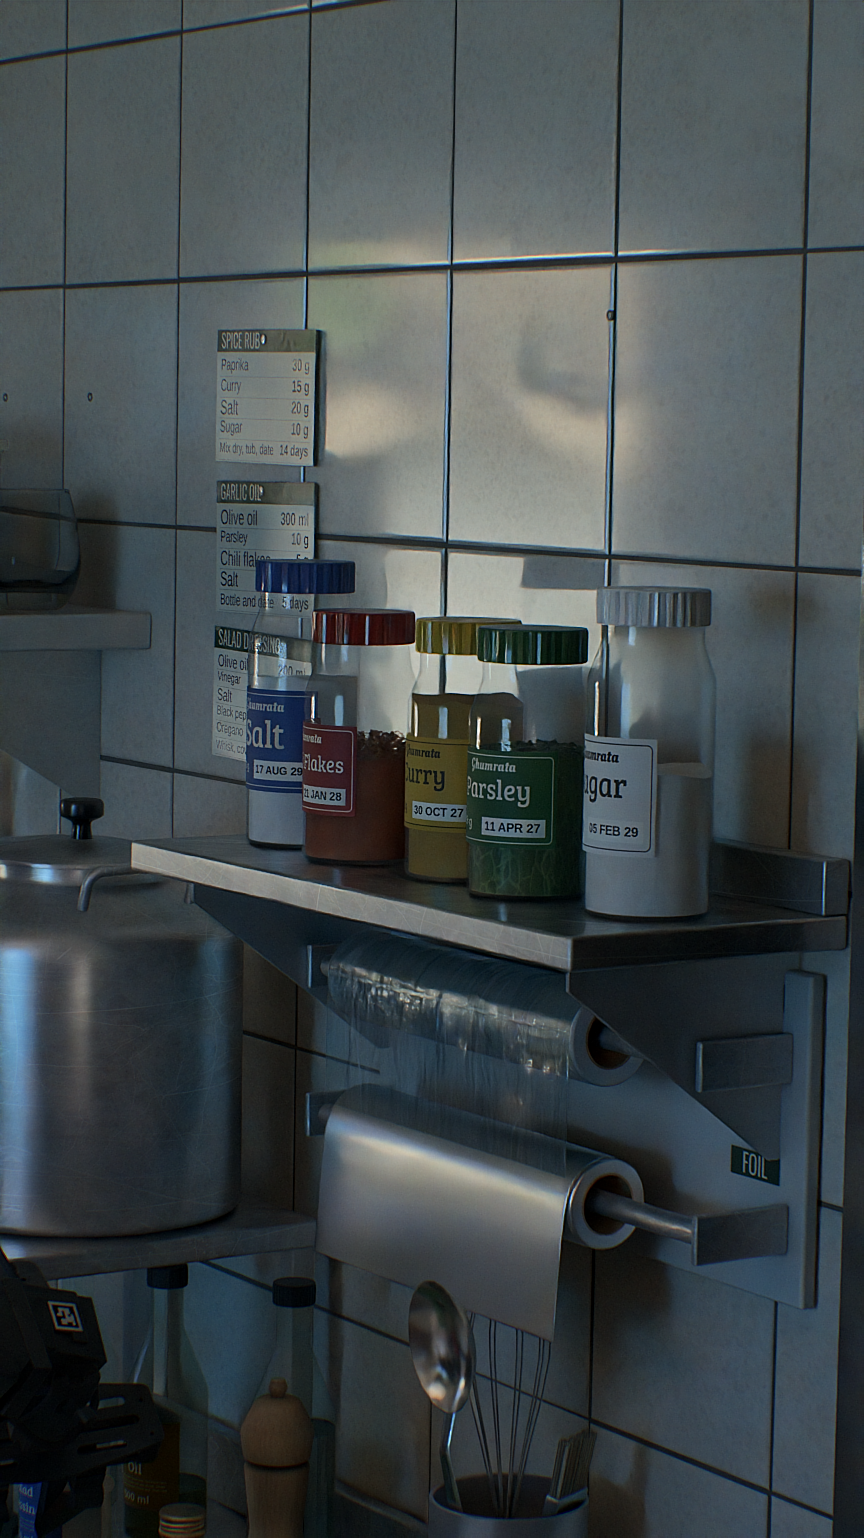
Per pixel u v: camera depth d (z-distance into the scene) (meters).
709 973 2.221
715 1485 2.360
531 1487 2.452
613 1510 2.457
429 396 2.594
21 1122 2.626
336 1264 2.751
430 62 2.576
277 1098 2.815
